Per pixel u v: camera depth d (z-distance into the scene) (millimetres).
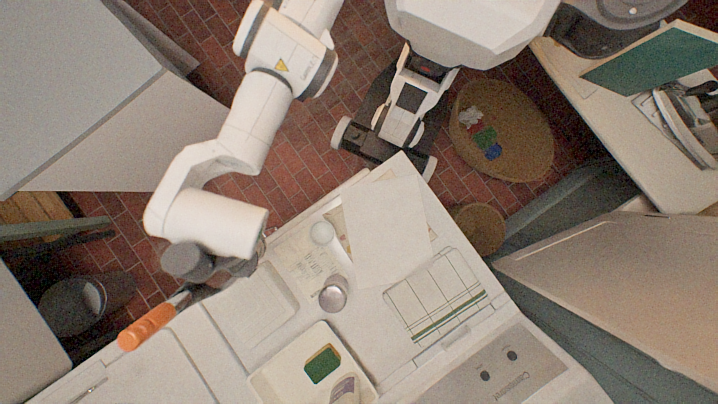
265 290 709
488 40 444
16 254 1210
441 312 701
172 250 285
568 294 591
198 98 1050
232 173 1673
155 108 940
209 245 315
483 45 452
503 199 1665
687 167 788
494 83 1449
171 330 735
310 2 393
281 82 383
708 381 359
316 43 387
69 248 1648
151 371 722
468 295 705
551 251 805
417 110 989
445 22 447
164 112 983
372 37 1720
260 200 1664
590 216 1197
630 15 359
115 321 1625
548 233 1278
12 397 940
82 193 1666
